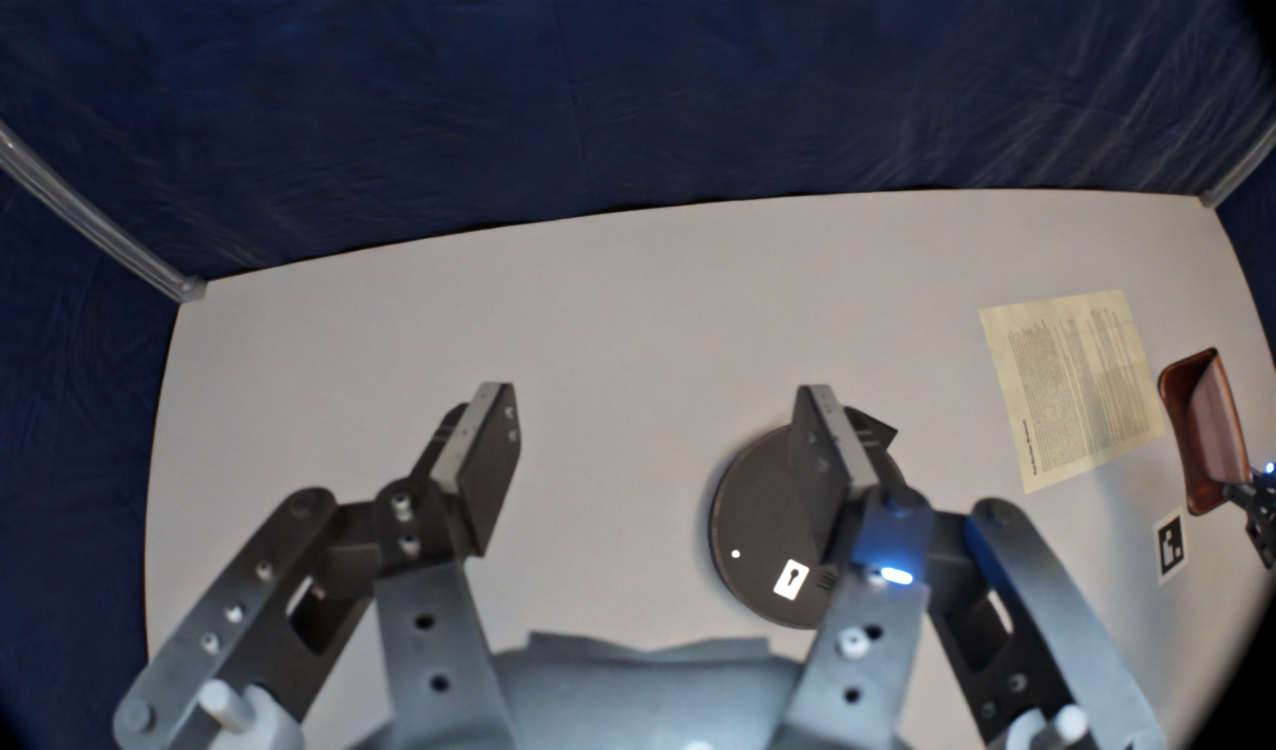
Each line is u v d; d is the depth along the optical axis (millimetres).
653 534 425
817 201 547
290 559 65
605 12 339
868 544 65
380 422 489
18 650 195
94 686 277
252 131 387
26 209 313
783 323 492
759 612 356
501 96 401
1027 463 401
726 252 530
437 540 71
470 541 92
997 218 518
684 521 427
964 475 409
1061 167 495
